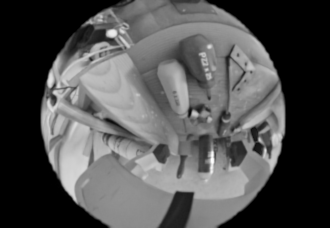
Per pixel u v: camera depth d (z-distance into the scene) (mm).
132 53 62
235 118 123
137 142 139
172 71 55
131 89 74
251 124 88
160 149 66
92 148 406
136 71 81
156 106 128
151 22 279
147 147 123
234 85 66
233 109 104
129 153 118
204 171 143
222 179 194
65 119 187
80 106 58
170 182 306
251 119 78
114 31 211
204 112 107
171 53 61
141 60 71
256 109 65
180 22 258
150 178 359
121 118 60
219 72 63
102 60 205
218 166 256
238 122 131
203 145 195
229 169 141
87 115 73
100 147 359
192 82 88
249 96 64
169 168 368
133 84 77
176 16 195
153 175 368
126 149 123
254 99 60
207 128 184
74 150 237
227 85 72
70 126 248
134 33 386
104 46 272
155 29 361
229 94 74
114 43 347
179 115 121
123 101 63
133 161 54
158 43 52
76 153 247
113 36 245
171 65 52
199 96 105
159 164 98
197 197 187
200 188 221
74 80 101
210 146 181
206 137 203
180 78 61
